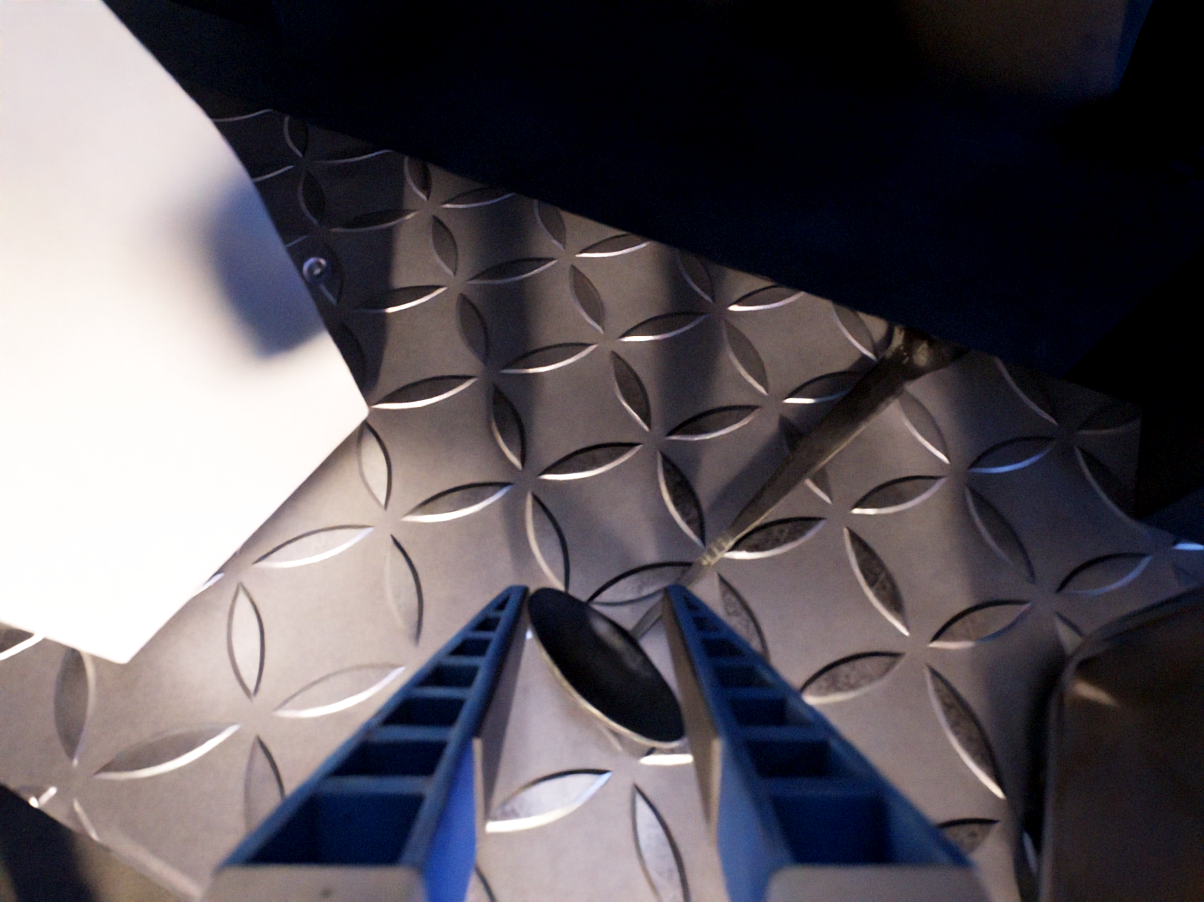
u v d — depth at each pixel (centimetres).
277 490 17.4
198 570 16.3
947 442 20.4
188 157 11.3
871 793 8.1
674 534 18.7
